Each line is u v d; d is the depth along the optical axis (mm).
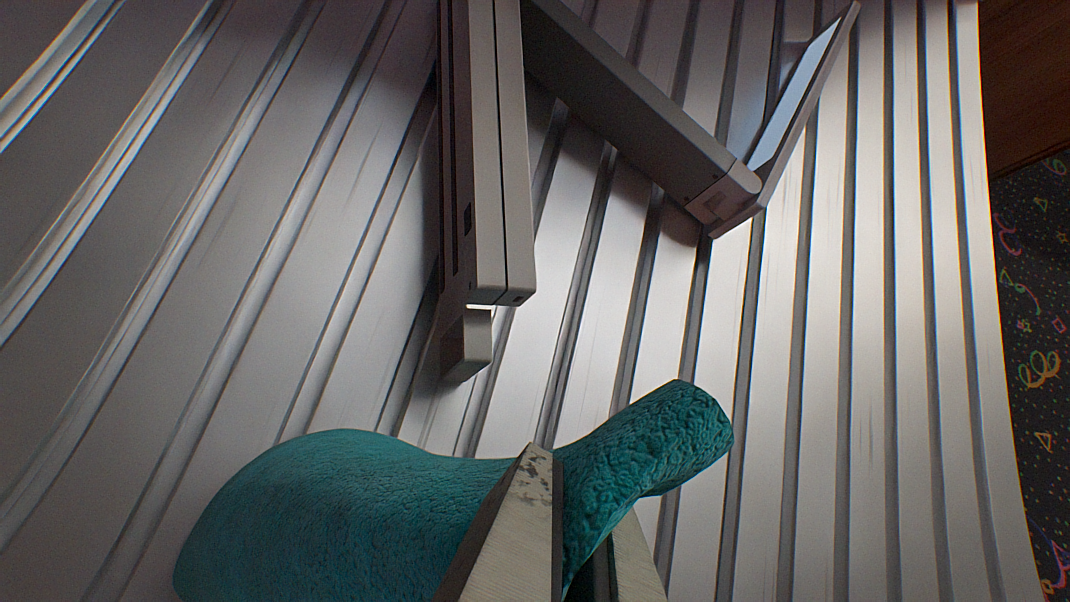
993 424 426
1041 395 1637
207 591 196
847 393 389
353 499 109
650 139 358
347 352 282
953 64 566
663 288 361
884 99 518
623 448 68
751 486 339
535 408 307
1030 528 1461
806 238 423
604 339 335
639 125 355
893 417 397
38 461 234
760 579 323
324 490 123
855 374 395
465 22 290
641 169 379
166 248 271
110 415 242
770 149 393
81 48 295
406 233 312
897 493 376
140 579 229
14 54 273
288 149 304
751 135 432
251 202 289
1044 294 1789
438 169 329
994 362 448
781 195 424
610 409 323
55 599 221
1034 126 1182
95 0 294
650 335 347
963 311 464
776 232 410
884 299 439
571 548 63
